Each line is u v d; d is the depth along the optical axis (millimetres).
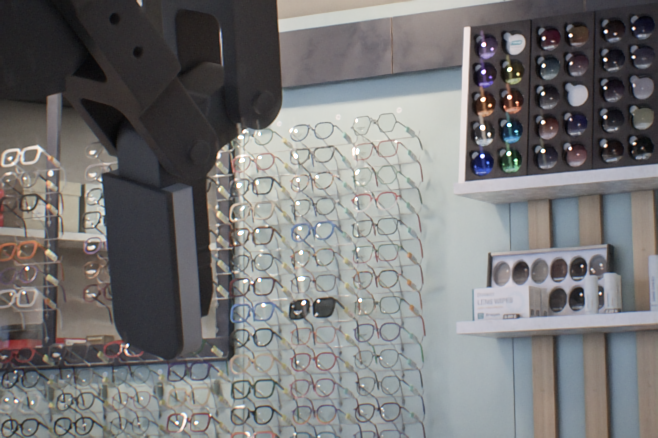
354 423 4791
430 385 4778
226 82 402
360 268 4924
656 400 4476
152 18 6389
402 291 4803
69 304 7769
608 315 4357
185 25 412
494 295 4516
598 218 4618
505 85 4705
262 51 402
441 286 4808
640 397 4495
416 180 4890
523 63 4700
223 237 5105
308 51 5037
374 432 4662
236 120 404
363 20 5041
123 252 407
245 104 401
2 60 358
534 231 4690
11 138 7711
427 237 4849
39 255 7713
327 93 5056
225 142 406
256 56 401
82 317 7799
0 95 360
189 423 4924
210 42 417
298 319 4815
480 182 4563
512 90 4703
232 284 4940
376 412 4836
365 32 4965
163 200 392
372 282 4901
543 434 4593
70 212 7551
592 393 4552
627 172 4392
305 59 5037
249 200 5115
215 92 402
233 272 5099
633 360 4540
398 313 4852
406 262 4865
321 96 5063
